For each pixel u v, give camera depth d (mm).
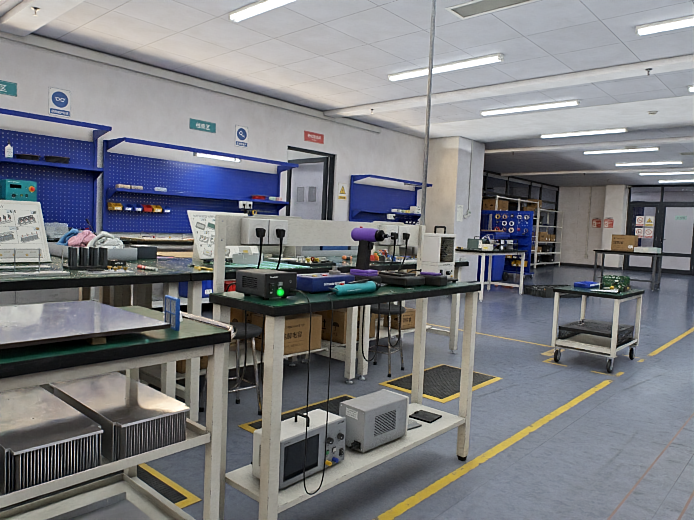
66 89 5225
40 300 5191
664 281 13147
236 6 4126
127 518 1472
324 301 1639
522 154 11237
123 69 5623
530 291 8984
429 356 4350
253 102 6895
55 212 5191
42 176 5082
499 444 2610
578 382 3774
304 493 1657
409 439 2116
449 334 4488
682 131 8132
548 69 5361
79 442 1145
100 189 5538
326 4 4014
